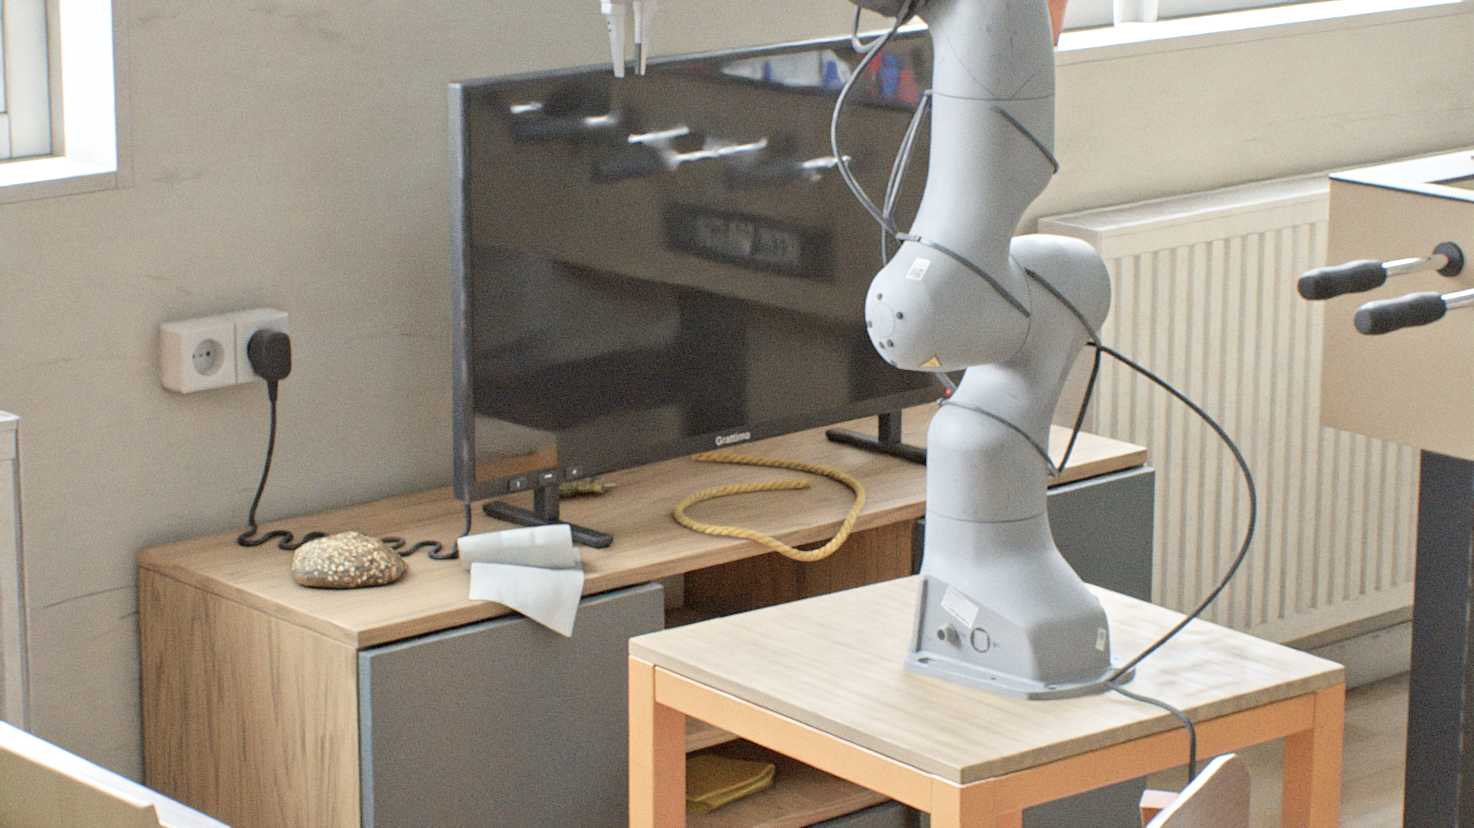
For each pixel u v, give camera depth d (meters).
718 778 3.998
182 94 3.717
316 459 3.910
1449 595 4.108
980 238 3.281
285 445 3.880
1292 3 5.022
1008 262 3.306
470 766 3.583
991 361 3.339
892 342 3.285
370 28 3.857
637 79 3.792
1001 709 3.274
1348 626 5.149
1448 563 4.102
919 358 3.283
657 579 4.241
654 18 4.112
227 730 3.683
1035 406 3.352
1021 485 3.355
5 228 3.608
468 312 3.695
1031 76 3.270
